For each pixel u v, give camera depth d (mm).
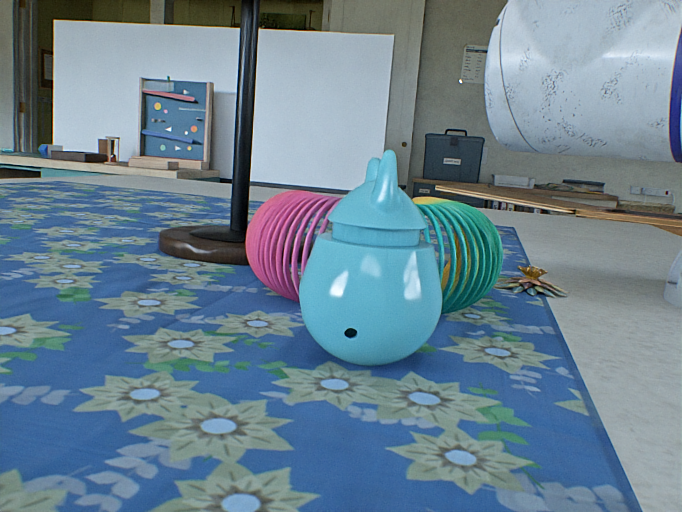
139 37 2643
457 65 4356
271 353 324
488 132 4384
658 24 510
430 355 342
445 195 4092
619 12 519
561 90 560
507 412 272
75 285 432
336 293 285
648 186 4245
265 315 395
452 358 340
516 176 4344
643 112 528
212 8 5558
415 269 288
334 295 285
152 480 195
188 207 984
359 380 296
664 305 535
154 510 180
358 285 282
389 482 206
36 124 5140
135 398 255
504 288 545
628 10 517
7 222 684
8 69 4869
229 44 2566
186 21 5613
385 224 287
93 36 2687
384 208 288
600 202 3933
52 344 310
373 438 237
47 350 301
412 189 4538
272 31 2521
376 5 4303
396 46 4320
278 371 299
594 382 324
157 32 2623
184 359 305
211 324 366
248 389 274
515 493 205
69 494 184
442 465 220
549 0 544
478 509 194
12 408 237
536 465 226
